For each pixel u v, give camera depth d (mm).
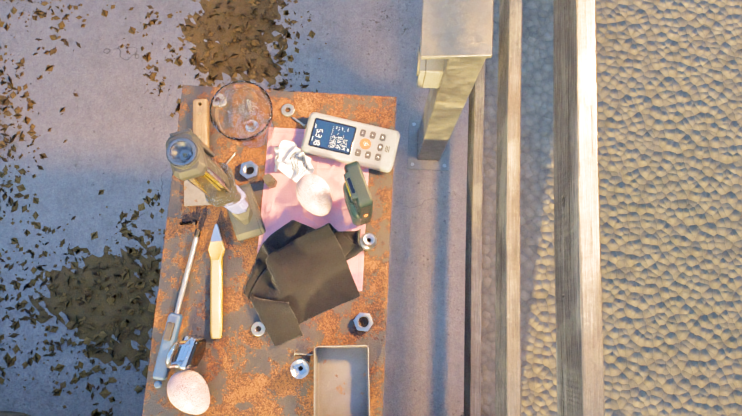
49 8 1853
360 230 1000
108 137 1776
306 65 1829
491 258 1727
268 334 978
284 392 969
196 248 1013
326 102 1067
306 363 936
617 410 1650
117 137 1776
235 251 1012
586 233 686
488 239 1738
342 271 1006
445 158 1769
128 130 1781
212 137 1051
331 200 997
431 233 1731
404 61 1835
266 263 981
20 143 1769
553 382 1662
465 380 1412
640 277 1722
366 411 962
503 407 1017
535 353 1676
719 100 1829
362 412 961
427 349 1667
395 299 1692
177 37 1841
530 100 1823
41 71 1814
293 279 979
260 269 999
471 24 1061
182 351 911
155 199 1740
